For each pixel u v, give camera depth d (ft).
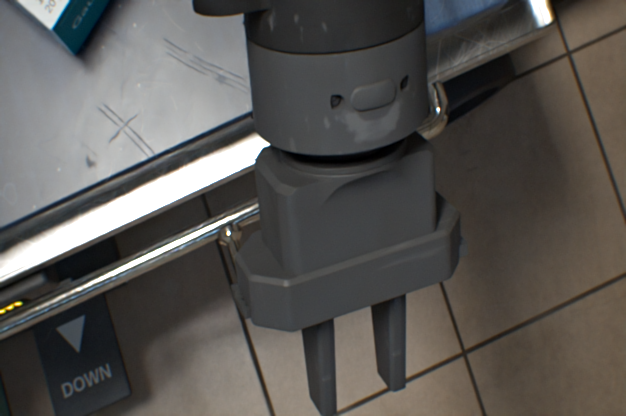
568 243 5.230
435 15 2.774
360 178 1.648
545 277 5.216
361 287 1.729
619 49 5.313
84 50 2.761
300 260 1.677
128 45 2.763
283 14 1.525
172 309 5.191
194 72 2.758
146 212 2.852
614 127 5.279
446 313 5.198
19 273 2.838
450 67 2.956
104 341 4.724
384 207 1.706
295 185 1.640
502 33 2.965
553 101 5.288
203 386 5.161
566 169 5.261
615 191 5.258
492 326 5.194
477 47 2.962
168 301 5.194
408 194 1.716
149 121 2.746
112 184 2.834
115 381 4.684
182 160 2.930
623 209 5.251
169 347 5.176
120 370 4.693
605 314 5.203
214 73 2.758
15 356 5.167
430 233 1.758
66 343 4.731
